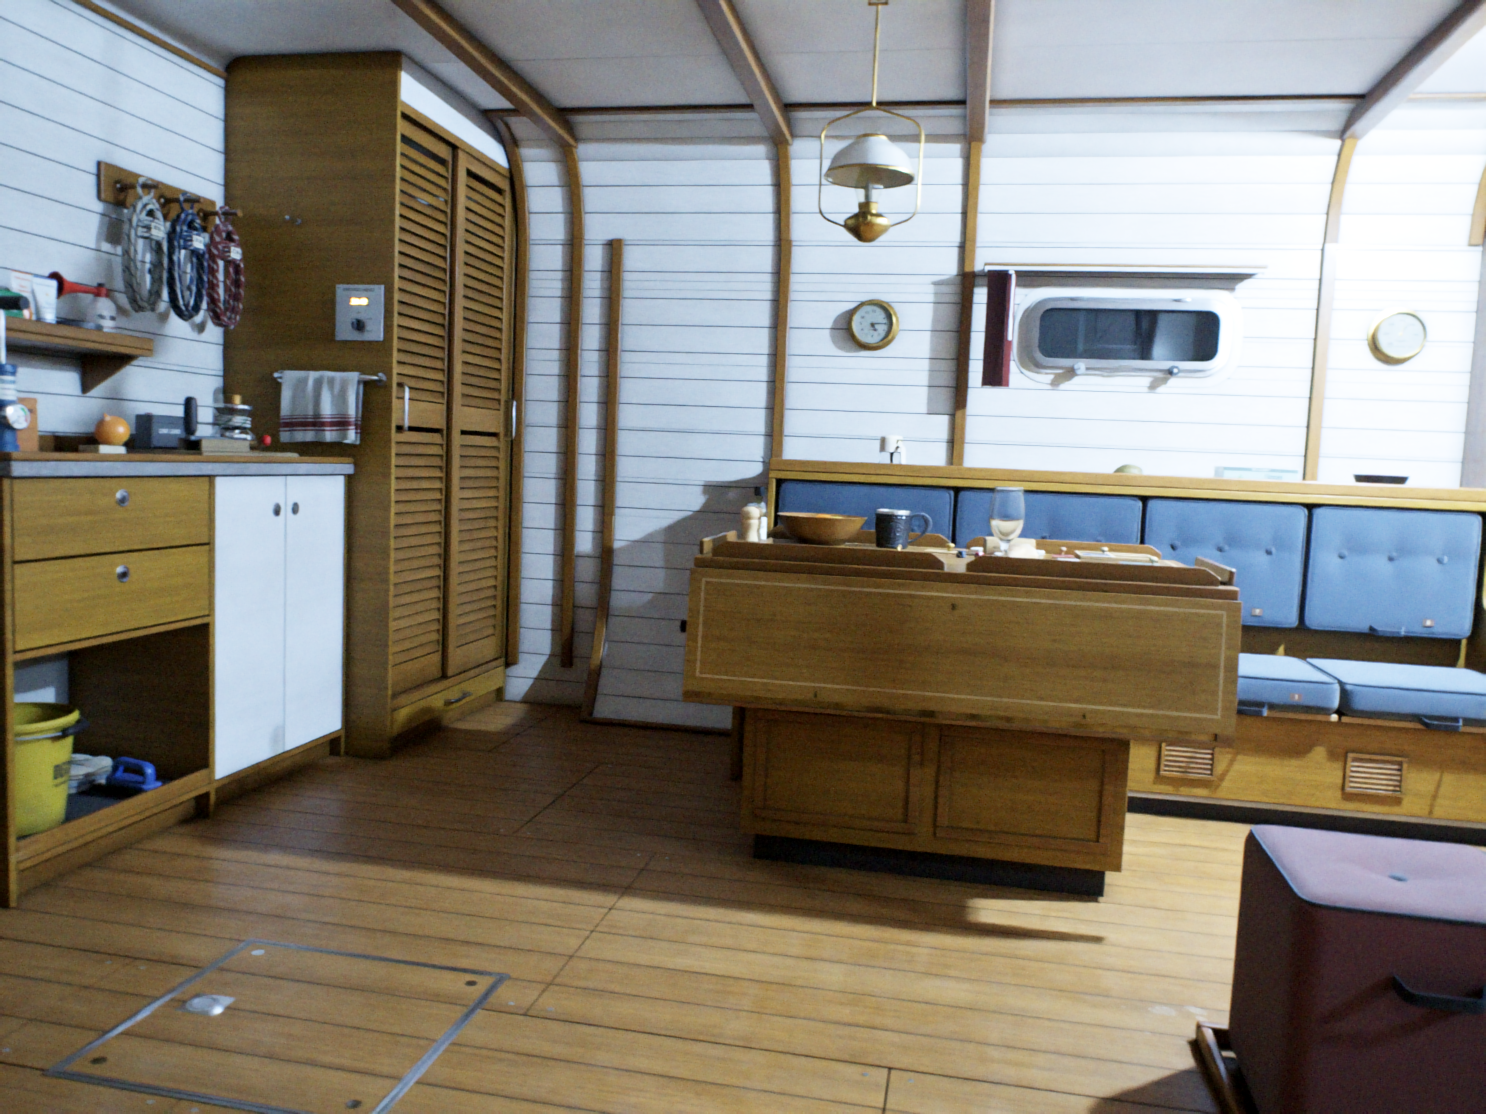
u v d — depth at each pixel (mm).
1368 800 3012
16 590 2176
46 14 2668
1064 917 2393
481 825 2819
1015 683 2370
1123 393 3718
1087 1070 1781
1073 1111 1664
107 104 2879
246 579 2879
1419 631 3315
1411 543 3300
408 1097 1627
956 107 3450
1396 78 2964
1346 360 3578
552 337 4086
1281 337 3611
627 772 3346
